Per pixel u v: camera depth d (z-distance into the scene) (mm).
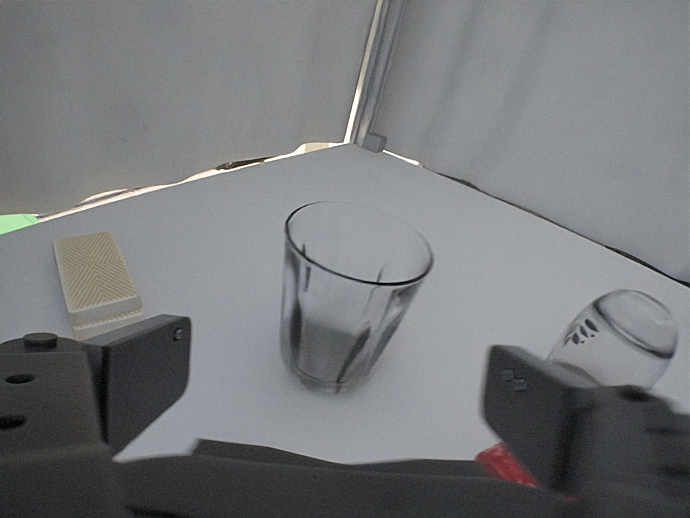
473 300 317
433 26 539
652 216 492
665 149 446
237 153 452
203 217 328
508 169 563
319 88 545
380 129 655
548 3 461
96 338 63
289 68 445
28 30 206
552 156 532
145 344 72
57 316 199
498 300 326
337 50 529
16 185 254
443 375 235
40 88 229
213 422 173
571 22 446
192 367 196
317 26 455
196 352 205
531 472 68
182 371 92
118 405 63
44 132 246
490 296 329
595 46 448
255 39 387
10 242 238
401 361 237
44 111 239
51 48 224
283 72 442
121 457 147
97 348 60
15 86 219
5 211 259
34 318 193
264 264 291
